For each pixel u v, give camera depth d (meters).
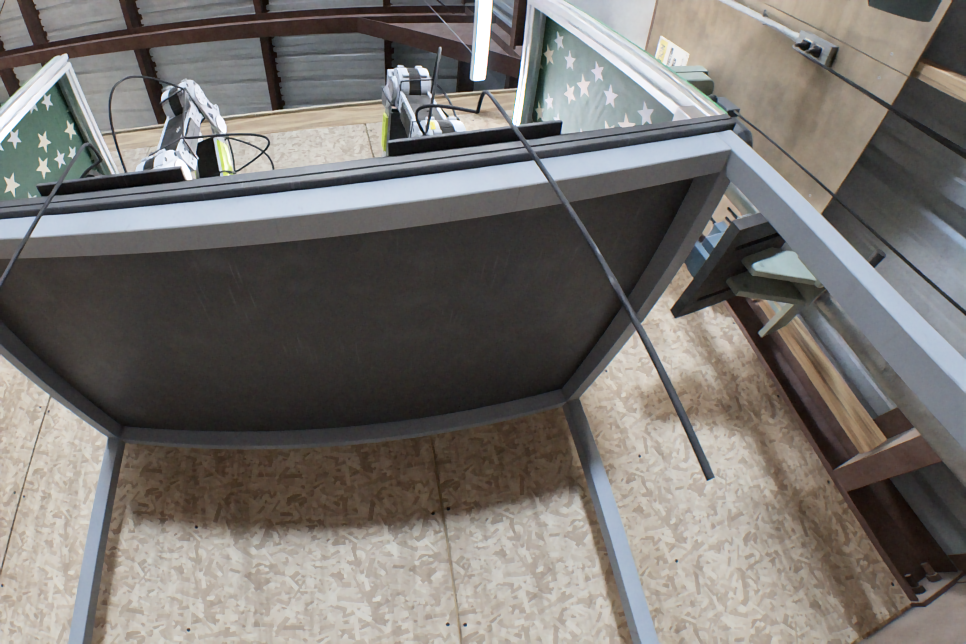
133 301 0.598
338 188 0.458
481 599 0.612
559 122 0.470
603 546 0.631
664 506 0.651
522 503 0.781
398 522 0.807
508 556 0.681
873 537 0.351
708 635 0.382
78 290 0.587
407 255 0.537
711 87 1.063
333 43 4.377
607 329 0.715
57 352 0.725
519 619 0.553
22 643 0.525
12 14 4.637
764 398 0.751
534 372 0.813
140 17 4.483
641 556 0.577
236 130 2.355
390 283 0.573
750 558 0.463
